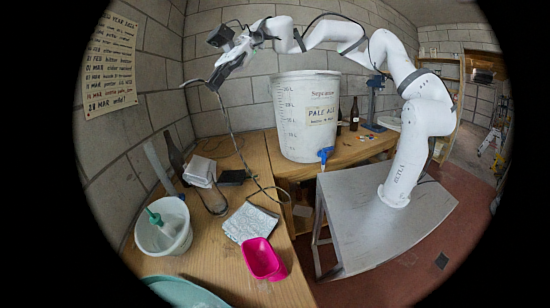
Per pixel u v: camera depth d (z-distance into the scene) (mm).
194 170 370
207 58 760
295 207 1060
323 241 689
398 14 1087
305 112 481
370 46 340
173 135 587
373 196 310
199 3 557
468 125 2141
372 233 196
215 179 433
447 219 410
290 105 489
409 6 805
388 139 699
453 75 907
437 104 167
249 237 225
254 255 128
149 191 276
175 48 560
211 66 790
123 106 202
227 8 662
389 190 274
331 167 625
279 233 253
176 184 382
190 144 796
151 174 327
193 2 528
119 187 121
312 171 594
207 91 836
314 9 851
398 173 249
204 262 131
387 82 1332
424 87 208
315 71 421
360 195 327
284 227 272
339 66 1085
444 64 1022
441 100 181
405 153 231
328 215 292
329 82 459
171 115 584
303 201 1128
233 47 269
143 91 327
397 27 1147
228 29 221
